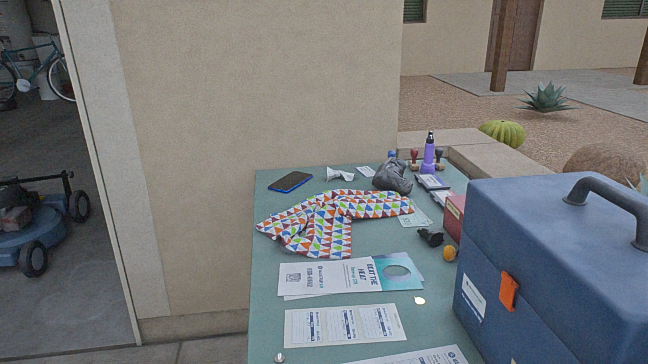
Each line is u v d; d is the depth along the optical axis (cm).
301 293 79.4
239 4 124.9
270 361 64.7
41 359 159.1
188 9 123.4
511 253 54.1
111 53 124.3
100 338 168.8
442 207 110.9
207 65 130.1
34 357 160.4
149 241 149.1
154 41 125.3
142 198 142.7
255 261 90.0
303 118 140.9
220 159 142.1
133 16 122.0
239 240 154.9
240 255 157.4
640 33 807.7
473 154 143.0
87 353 161.5
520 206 56.7
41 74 618.1
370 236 99.1
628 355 38.0
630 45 814.1
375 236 99.0
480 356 65.0
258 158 144.0
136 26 123.1
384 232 100.7
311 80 136.5
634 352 37.9
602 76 729.2
